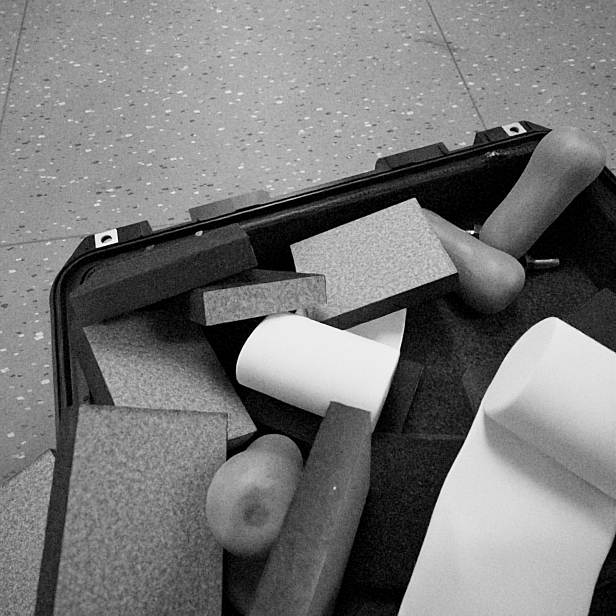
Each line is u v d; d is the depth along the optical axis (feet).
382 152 1.915
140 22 2.321
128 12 2.359
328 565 0.722
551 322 0.855
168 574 0.871
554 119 1.997
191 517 0.930
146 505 0.869
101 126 1.992
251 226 1.402
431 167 1.521
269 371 1.074
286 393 1.088
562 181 1.351
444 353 1.410
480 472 0.914
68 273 1.328
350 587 1.101
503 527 0.891
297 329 1.110
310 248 1.442
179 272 1.061
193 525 0.929
